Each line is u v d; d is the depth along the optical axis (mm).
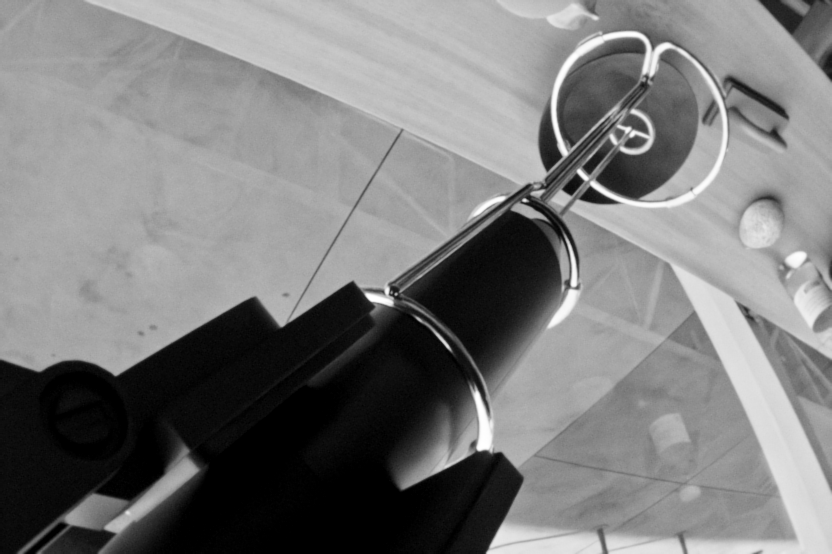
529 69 570
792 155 648
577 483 3326
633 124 614
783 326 870
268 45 535
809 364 2807
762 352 826
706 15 530
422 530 72
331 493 85
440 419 104
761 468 3609
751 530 4550
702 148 639
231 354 72
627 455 3167
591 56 562
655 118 602
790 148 641
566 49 556
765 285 800
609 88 584
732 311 913
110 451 51
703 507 3901
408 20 530
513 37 547
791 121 615
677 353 2588
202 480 81
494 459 83
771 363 810
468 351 111
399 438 96
